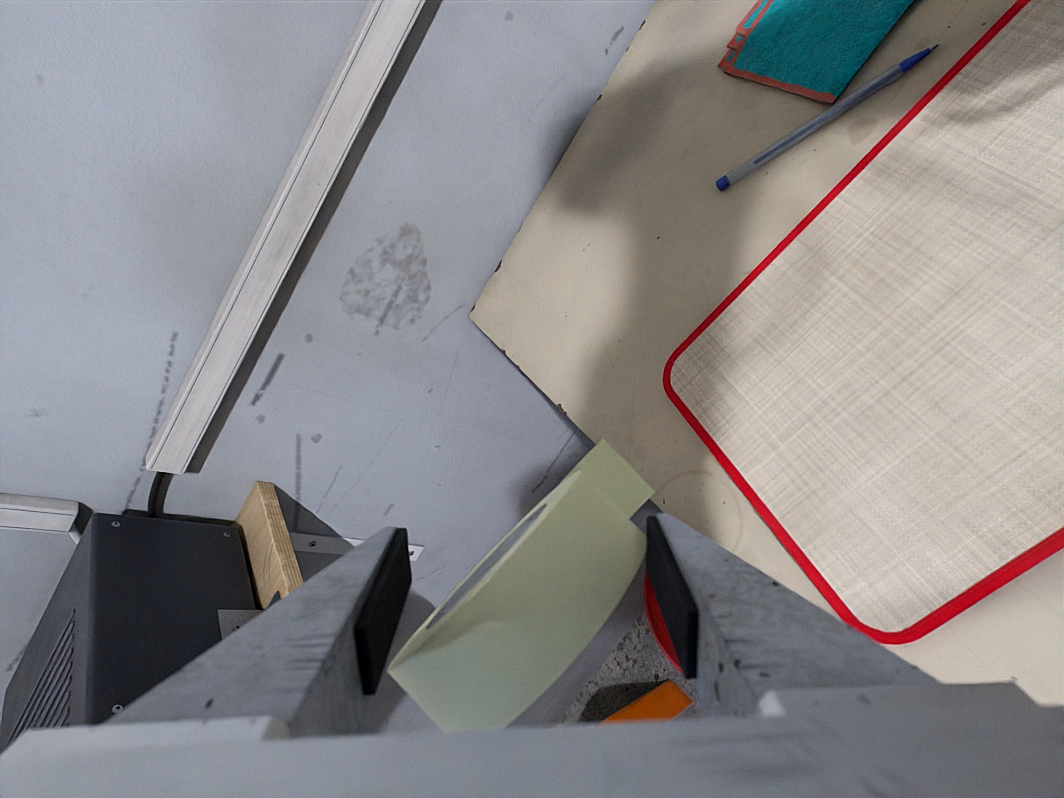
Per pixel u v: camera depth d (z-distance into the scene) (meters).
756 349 0.377
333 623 0.088
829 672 0.073
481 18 0.485
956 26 0.350
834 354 0.343
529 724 1.230
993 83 0.324
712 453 0.379
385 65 0.448
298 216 0.472
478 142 0.536
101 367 0.476
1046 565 0.262
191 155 0.434
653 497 0.406
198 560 0.518
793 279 0.372
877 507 0.307
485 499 0.795
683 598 0.095
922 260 0.324
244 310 0.489
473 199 0.562
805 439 0.341
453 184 0.545
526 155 0.567
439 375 0.649
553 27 0.517
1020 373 0.282
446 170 0.535
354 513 0.691
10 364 0.445
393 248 0.548
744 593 0.091
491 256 0.605
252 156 0.453
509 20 0.496
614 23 0.543
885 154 0.353
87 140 0.401
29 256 0.417
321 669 0.078
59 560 0.542
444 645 0.098
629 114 0.525
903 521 0.298
